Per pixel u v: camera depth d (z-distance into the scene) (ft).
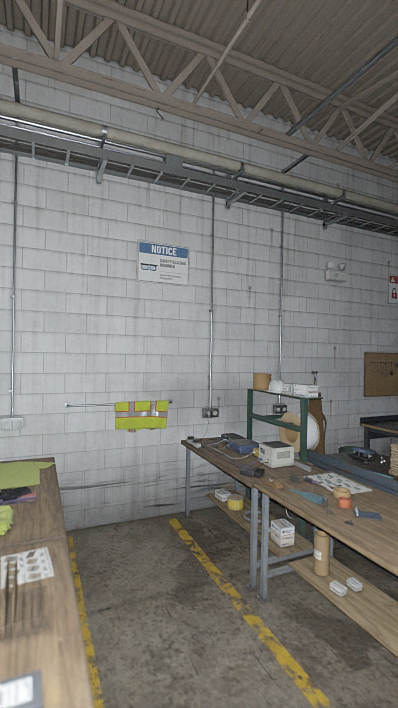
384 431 16.446
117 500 12.809
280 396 15.593
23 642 4.162
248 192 13.675
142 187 13.021
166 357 13.479
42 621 4.358
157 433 13.377
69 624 4.464
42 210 11.695
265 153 15.123
